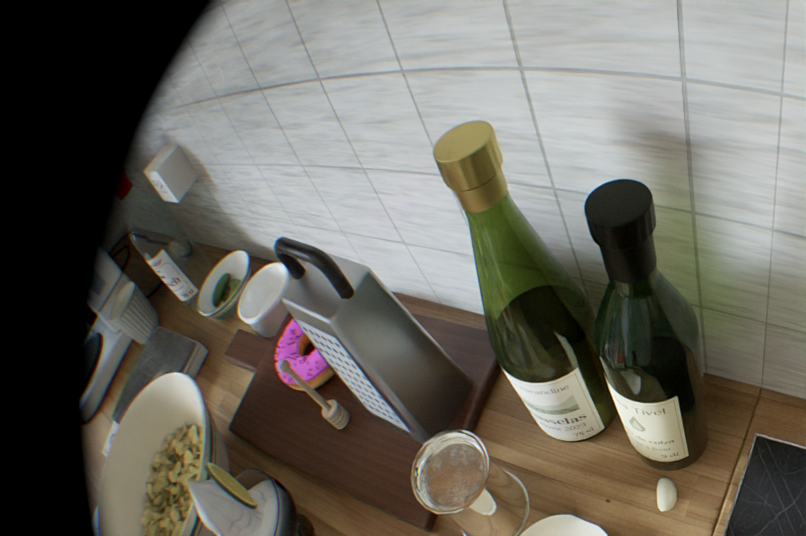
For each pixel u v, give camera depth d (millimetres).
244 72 302
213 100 336
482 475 404
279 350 487
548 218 403
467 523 417
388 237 483
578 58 272
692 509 480
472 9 249
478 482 402
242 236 577
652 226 279
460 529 464
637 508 479
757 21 232
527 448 501
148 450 424
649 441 438
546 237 424
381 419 479
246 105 340
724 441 508
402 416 431
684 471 495
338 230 496
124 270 641
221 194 491
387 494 457
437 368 453
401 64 291
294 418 488
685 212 363
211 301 559
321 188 435
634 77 277
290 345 492
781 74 256
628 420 420
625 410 405
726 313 448
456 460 409
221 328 565
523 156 351
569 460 497
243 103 338
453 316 567
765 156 305
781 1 219
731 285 416
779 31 234
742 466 498
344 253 537
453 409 489
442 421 477
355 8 249
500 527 443
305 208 474
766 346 471
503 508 435
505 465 493
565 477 490
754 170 317
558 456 499
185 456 439
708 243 383
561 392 423
